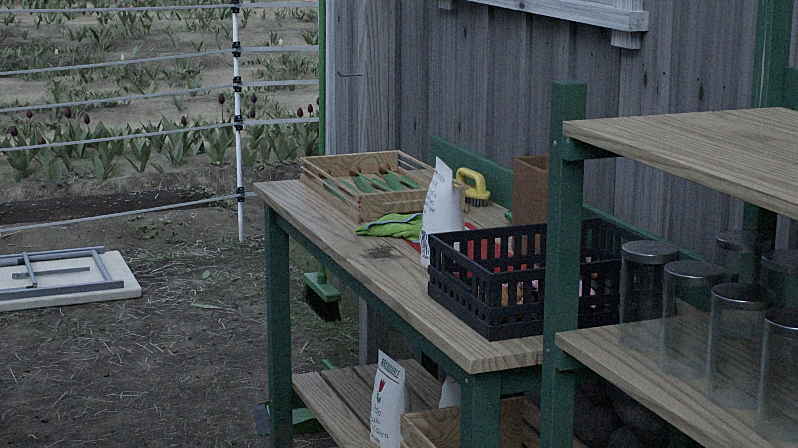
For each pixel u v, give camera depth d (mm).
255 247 5950
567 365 2135
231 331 4814
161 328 4854
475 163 3466
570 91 2042
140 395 4194
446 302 2501
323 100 4243
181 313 5028
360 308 4286
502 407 3039
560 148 2064
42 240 5883
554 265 2120
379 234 3029
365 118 4071
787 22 2163
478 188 3307
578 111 2056
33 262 5552
